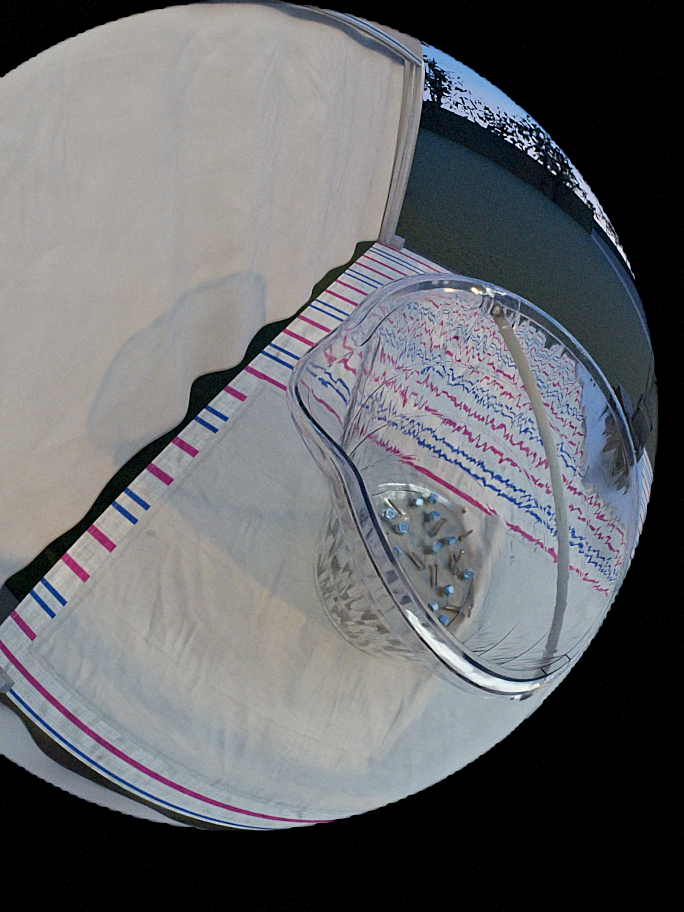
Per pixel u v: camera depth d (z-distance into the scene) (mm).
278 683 299
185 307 402
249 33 171
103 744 235
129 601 344
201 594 355
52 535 369
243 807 188
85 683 281
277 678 303
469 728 227
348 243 688
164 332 361
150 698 281
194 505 414
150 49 139
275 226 447
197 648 320
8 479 274
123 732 250
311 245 527
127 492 419
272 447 463
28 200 168
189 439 465
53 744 297
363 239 803
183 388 452
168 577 363
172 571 368
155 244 285
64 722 244
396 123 549
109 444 391
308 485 434
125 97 167
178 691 289
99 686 282
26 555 344
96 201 219
